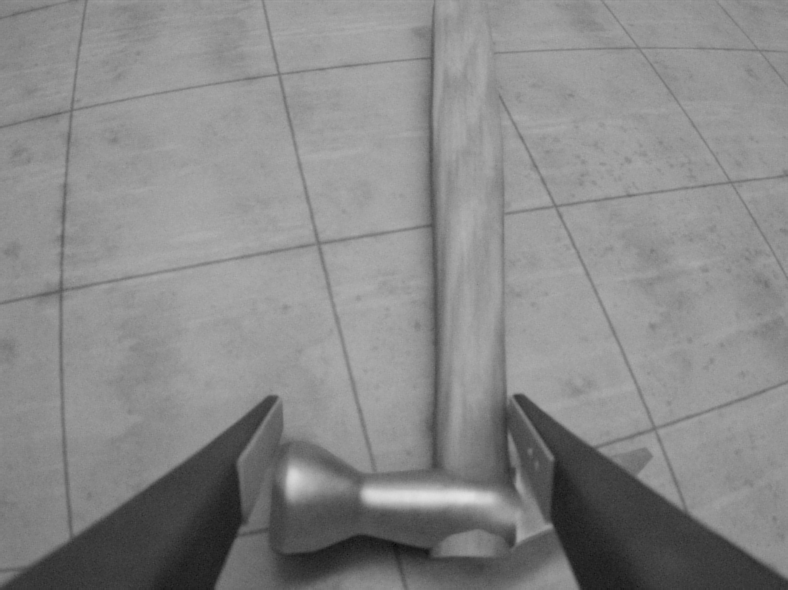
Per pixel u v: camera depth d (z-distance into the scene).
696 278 0.237
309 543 0.156
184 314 0.211
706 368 0.217
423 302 0.221
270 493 0.184
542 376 0.210
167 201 0.234
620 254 0.239
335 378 0.204
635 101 0.288
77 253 0.219
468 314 0.193
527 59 0.295
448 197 0.218
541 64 0.294
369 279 0.224
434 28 0.276
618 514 0.101
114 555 0.087
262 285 0.219
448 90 0.245
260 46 0.284
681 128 0.282
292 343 0.209
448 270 0.204
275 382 0.202
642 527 0.095
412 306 0.220
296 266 0.224
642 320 0.225
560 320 0.222
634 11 0.332
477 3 0.281
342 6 0.305
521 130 0.269
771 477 0.197
